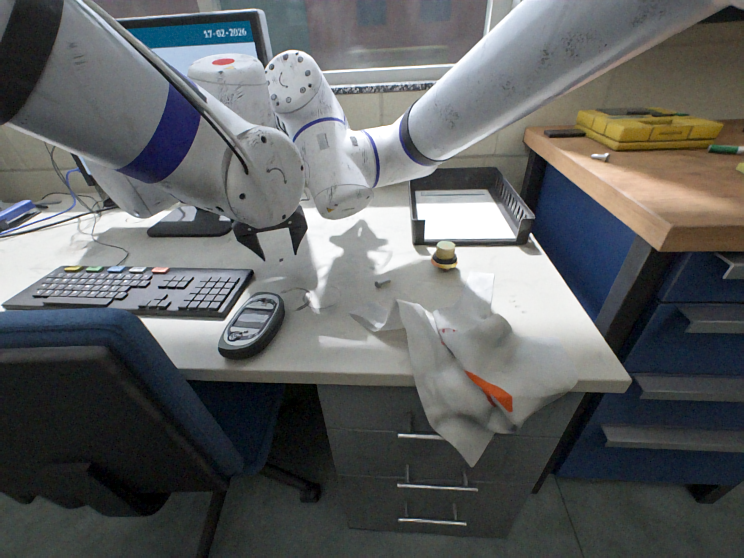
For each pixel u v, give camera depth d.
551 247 0.903
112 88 0.216
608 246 0.658
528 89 0.327
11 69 0.180
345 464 0.687
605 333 0.600
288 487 1.033
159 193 0.387
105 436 0.441
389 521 0.851
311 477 1.053
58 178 1.128
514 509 0.755
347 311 0.569
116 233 0.868
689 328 0.511
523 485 0.685
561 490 0.989
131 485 0.562
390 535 0.919
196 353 0.506
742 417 0.679
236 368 0.479
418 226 0.707
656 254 0.498
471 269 0.653
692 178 0.558
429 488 0.630
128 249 0.792
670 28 0.239
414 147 0.504
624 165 0.627
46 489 0.574
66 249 0.808
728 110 0.874
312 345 0.508
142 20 0.645
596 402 0.698
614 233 0.640
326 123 0.531
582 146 0.743
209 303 0.574
